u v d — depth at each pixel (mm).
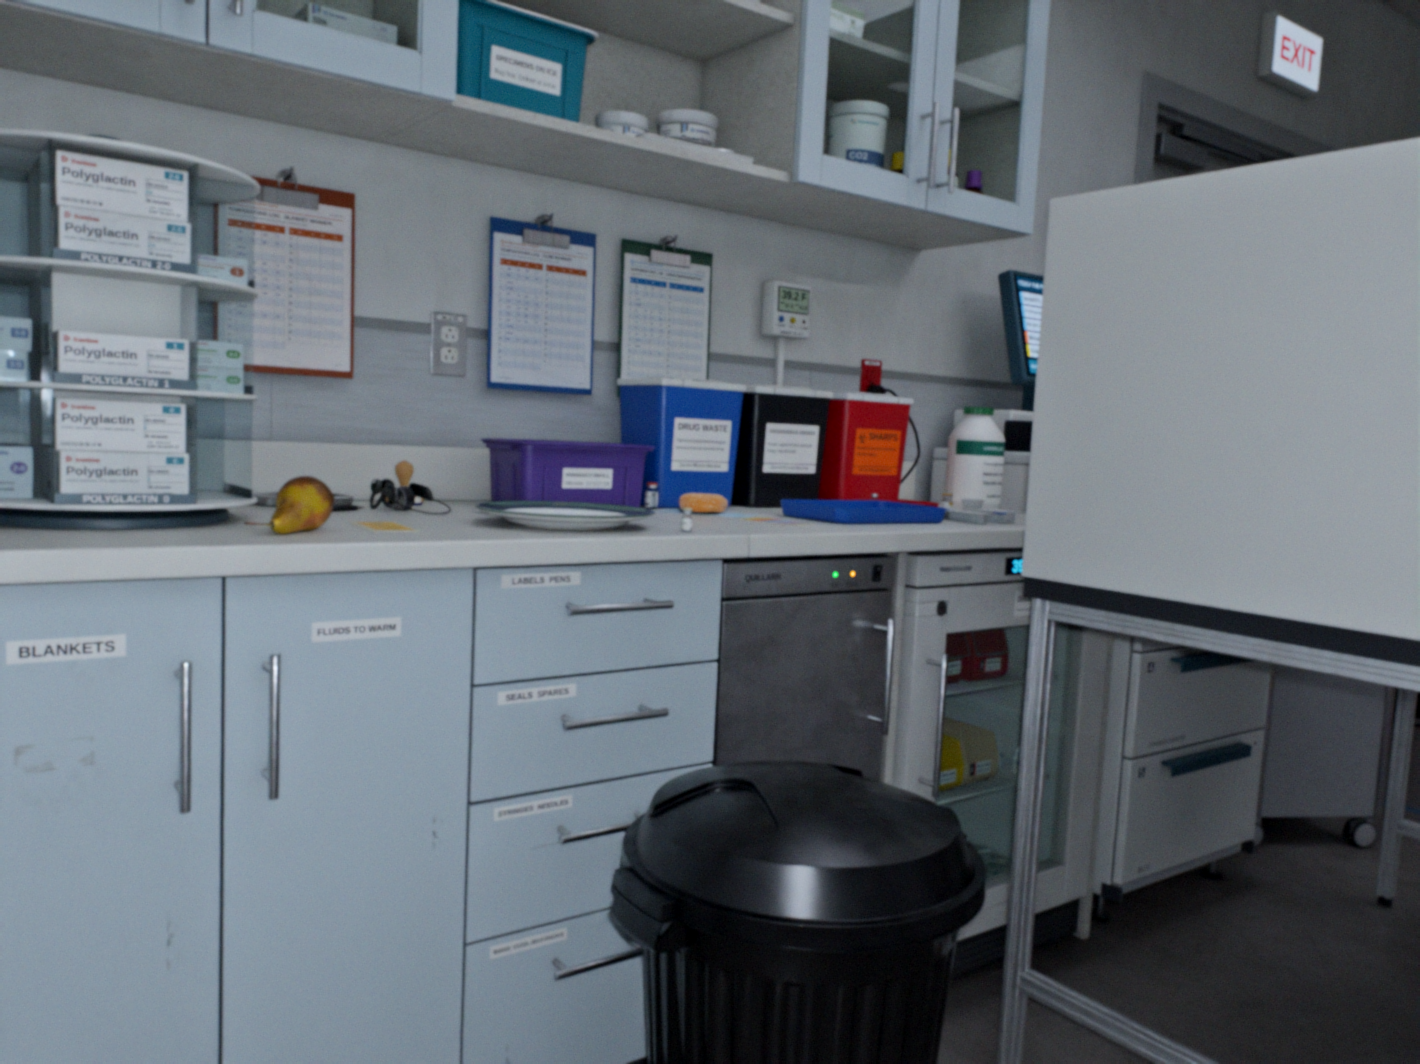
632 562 1593
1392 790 2646
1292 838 3116
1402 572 1306
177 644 1233
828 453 2426
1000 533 2015
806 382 2594
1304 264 1390
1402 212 1299
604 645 1568
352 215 1917
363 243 1951
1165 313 1541
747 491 2277
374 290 1971
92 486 1312
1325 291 1370
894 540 1853
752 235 2457
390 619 1376
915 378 2806
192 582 1235
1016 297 2756
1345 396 1354
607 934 1624
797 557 1827
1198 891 2704
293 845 1334
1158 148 3364
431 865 1445
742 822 1310
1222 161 3653
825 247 2587
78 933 1204
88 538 1229
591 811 1584
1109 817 2439
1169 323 1537
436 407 2062
